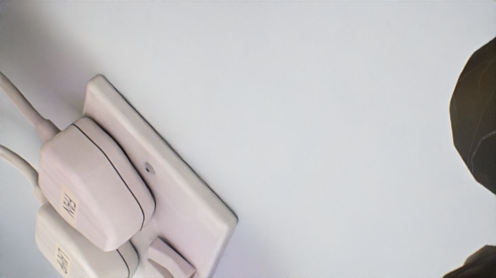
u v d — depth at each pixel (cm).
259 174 41.1
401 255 36.8
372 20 30.5
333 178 37.2
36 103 54.6
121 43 43.3
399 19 29.6
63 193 47.2
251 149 40.4
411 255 36.3
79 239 51.7
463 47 28.3
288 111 36.8
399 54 30.5
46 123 48.7
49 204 52.3
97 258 52.0
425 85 30.4
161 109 44.1
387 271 38.1
